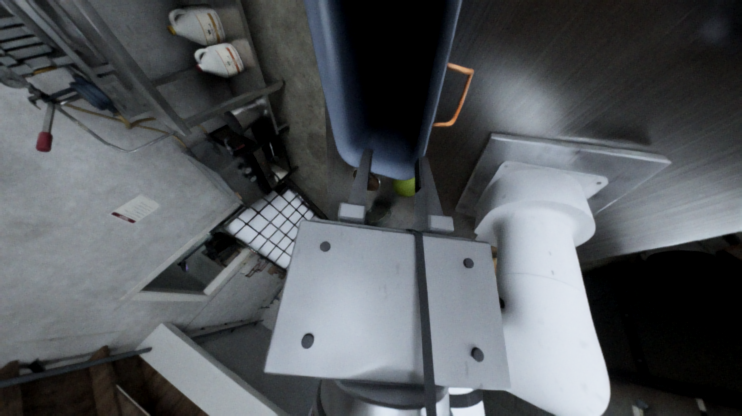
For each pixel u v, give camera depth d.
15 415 1.010
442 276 0.097
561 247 0.188
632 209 0.240
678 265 0.829
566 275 0.169
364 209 0.113
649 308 0.918
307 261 0.093
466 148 0.296
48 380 1.311
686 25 0.127
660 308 0.881
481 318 0.090
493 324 0.090
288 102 1.544
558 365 0.130
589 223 0.201
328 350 0.079
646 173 0.194
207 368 2.070
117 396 1.540
